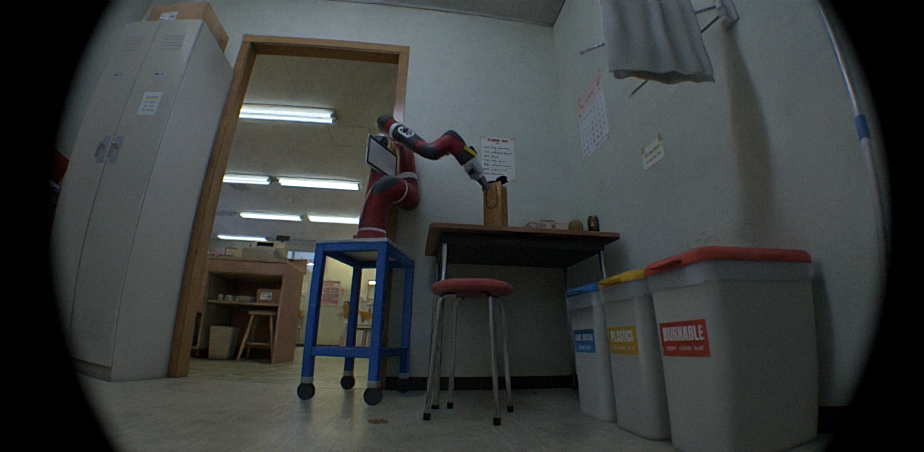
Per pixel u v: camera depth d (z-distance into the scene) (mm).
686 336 748
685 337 750
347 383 1742
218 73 1967
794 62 830
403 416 1170
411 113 2271
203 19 1851
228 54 2202
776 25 876
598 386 1109
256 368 2510
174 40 1672
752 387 648
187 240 1796
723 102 1089
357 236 1720
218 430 832
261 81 3293
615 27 990
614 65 959
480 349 1911
